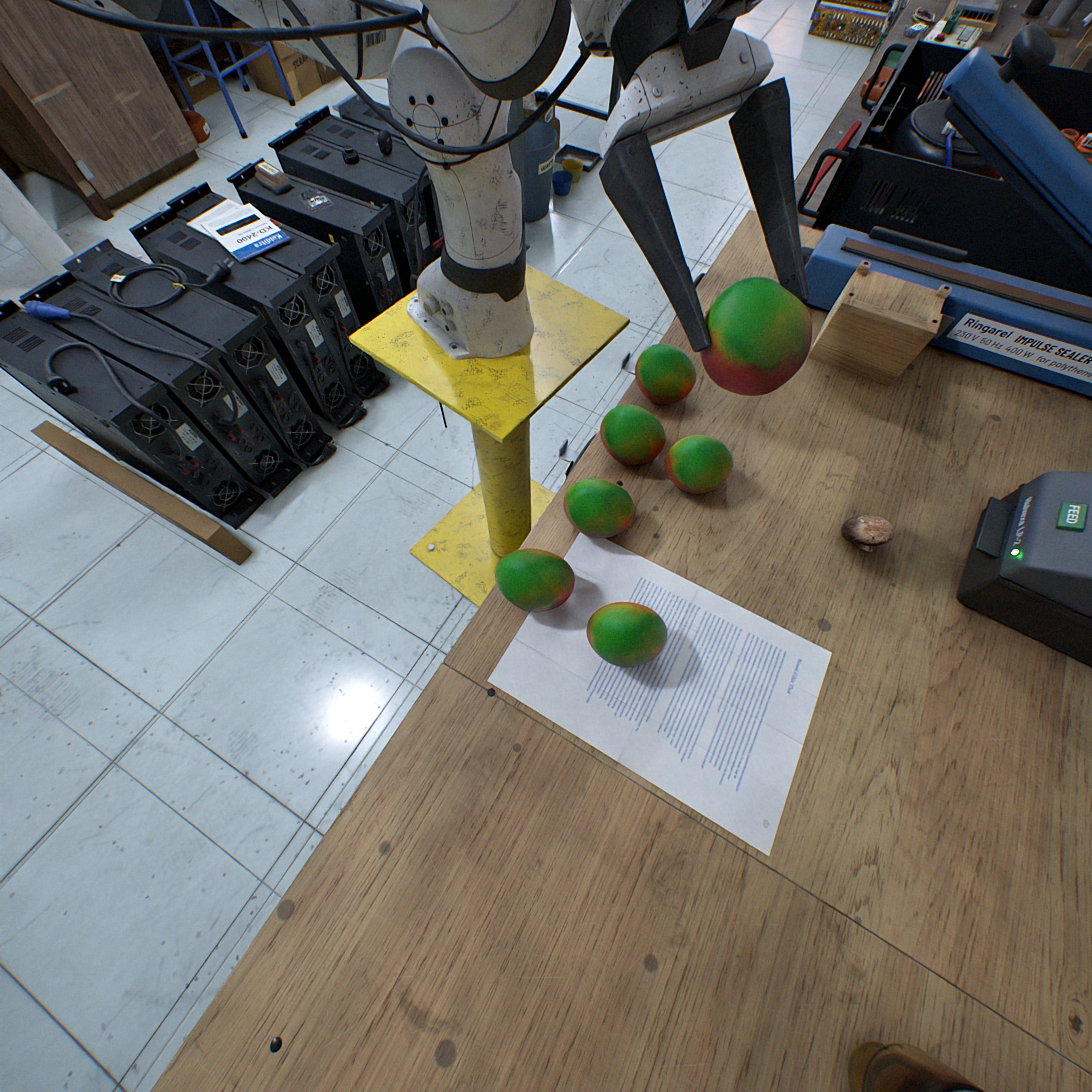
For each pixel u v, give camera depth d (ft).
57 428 4.985
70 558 4.957
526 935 1.359
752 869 1.433
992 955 1.357
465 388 2.548
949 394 2.275
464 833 1.465
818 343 2.302
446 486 5.391
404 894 1.398
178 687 4.396
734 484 2.042
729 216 7.709
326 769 4.103
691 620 1.768
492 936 1.357
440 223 5.711
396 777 1.531
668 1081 1.236
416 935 1.357
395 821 1.478
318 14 1.636
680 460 1.814
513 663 1.692
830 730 1.607
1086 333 2.098
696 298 1.101
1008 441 2.153
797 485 2.042
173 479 4.479
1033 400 2.260
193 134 8.309
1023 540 1.615
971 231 2.879
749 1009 1.297
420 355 2.652
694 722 1.610
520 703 1.634
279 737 4.213
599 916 1.379
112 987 3.490
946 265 2.301
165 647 4.557
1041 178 1.867
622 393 6.035
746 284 1.079
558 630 1.746
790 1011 1.297
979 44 4.434
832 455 2.113
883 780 1.543
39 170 7.608
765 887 1.414
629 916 1.380
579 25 1.062
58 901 3.706
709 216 7.706
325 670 4.471
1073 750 1.592
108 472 4.753
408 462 5.533
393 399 5.955
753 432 2.168
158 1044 3.361
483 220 2.070
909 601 1.813
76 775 4.079
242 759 4.134
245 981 1.314
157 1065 3.317
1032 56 1.673
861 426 2.187
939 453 2.122
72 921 3.653
